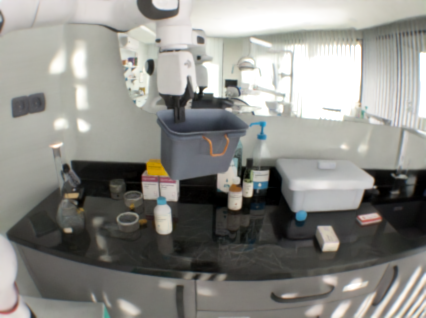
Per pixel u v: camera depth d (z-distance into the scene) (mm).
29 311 332
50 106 903
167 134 530
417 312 689
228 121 672
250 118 944
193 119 646
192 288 580
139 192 862
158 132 974
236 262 574
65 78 911
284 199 899
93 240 619
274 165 997
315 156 979
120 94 931
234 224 742
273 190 975
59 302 521
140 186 986
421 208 864
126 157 1010
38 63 796
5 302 253
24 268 844
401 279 584
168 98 609
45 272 614
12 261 256
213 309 607
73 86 922
